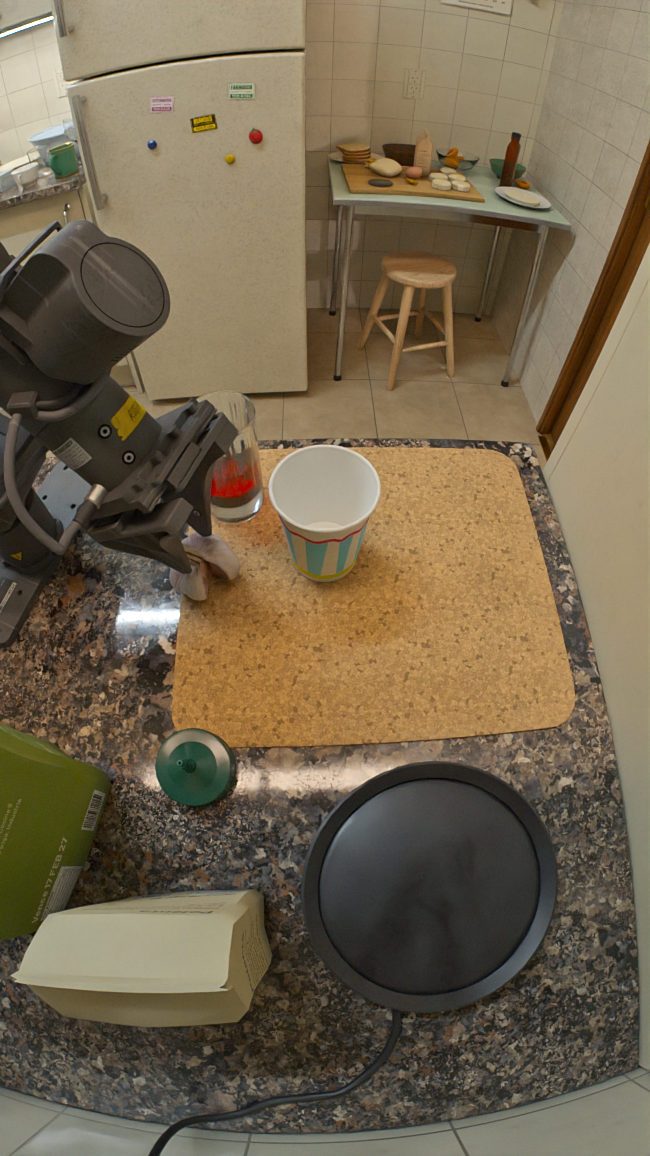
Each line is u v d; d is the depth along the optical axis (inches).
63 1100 8.52
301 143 38.14
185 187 41.22
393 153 52.31
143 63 28.08
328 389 72.18
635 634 13.78
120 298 7.49
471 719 14.79
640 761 13.14
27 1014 9.83
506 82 45.45
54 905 10.78
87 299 6.90
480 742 14.58
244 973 7.91
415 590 16.77
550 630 16.23
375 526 17.90
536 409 70.17
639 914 11.89
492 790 13.26
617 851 12.90
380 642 15.88
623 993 10.69
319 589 16.68
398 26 39.03
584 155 42.92
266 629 15.97
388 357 76.45
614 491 14.65
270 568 16.99
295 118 35.58
